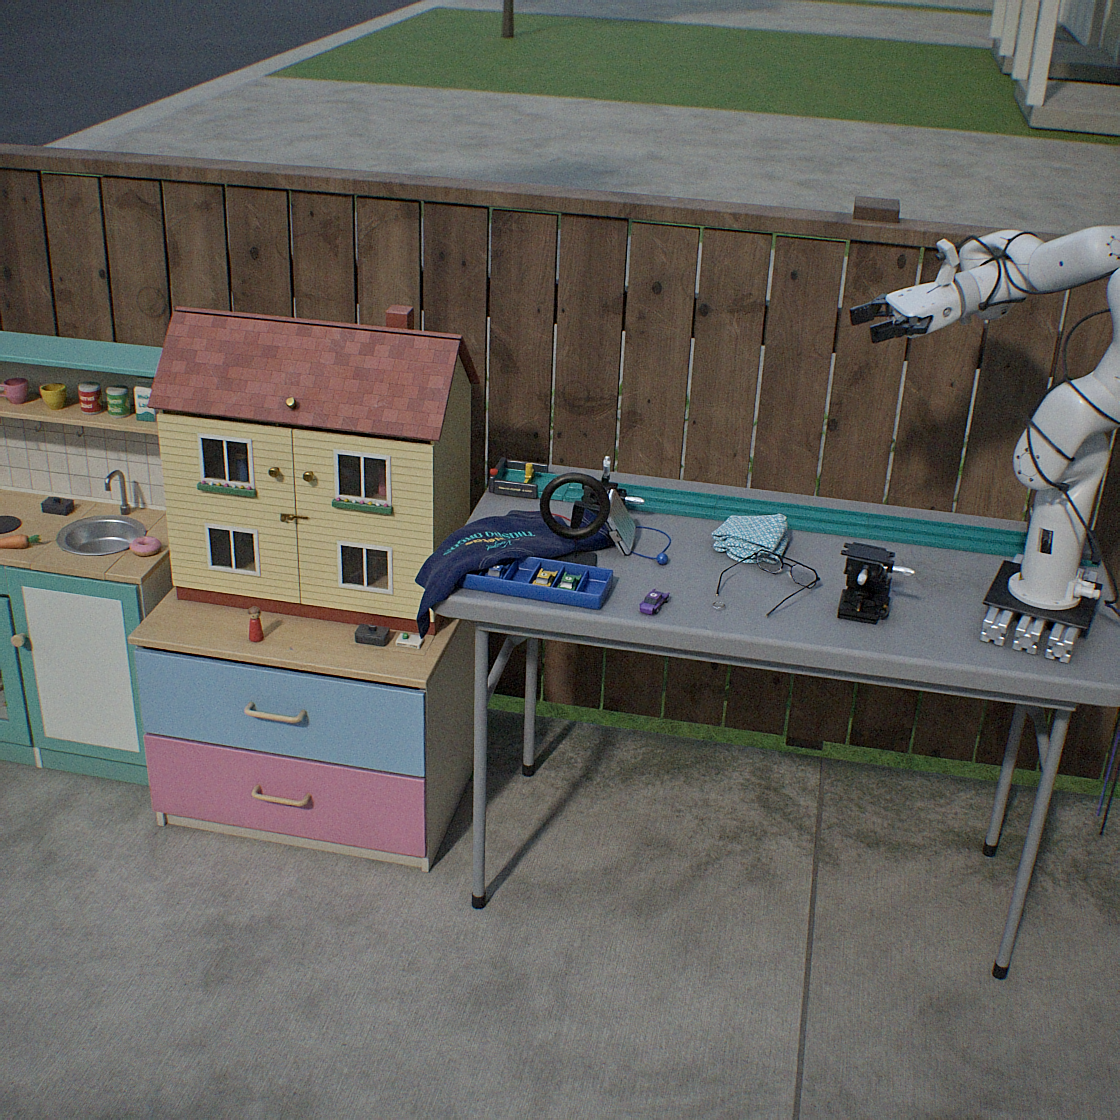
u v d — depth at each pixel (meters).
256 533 2.838
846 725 3.346
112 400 2.996
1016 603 2.451
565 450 3.176
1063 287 2.247
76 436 3.154
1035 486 2.315
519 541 2.589
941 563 2.677
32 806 3.098
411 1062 2.512
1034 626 2.395
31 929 2.759
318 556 2.835
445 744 2.977
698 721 3.421
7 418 3.169
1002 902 2.950
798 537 2.749
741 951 2.797
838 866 3.037
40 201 3.158
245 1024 2.572
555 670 3.437
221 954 2.728
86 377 3.082
